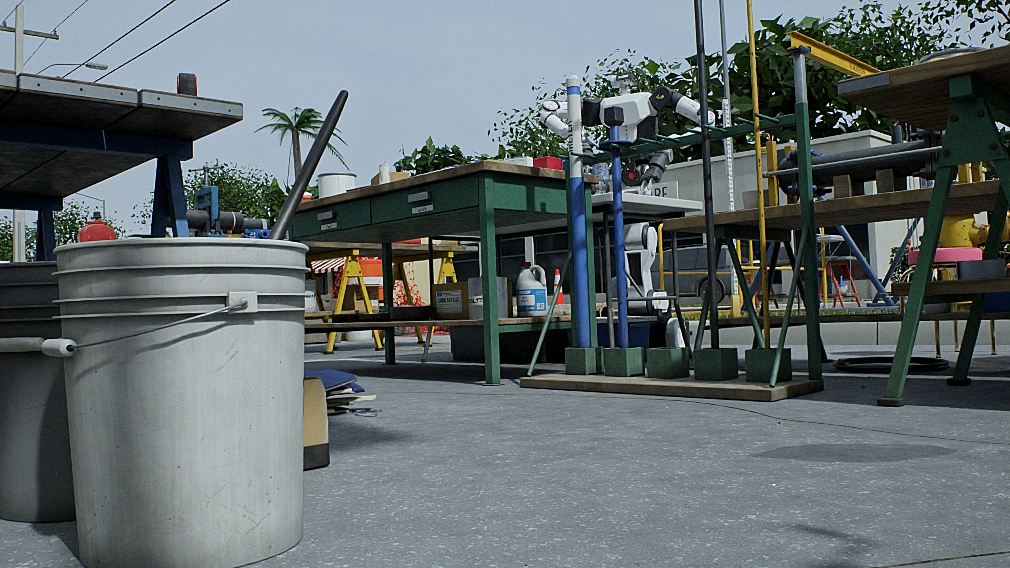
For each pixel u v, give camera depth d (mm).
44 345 919
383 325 3485
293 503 985
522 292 3399
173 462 877
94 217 7130
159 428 874
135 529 875
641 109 4292
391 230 3736
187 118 1920
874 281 7014
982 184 2509
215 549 892
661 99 4264
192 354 884
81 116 1849
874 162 2905
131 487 874
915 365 2839
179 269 879
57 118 1854
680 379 2586
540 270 3415
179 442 879
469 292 3274
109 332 876
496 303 3023
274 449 949
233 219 5420
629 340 3784
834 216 3035
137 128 1994
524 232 4762
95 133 1978
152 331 859
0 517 1150
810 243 2403
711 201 2563
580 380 2691
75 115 1837
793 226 3405
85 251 885
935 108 2176
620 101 4334
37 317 1125
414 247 6333
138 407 873
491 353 2995
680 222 3325
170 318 877
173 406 877
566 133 4305
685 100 4225
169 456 876
